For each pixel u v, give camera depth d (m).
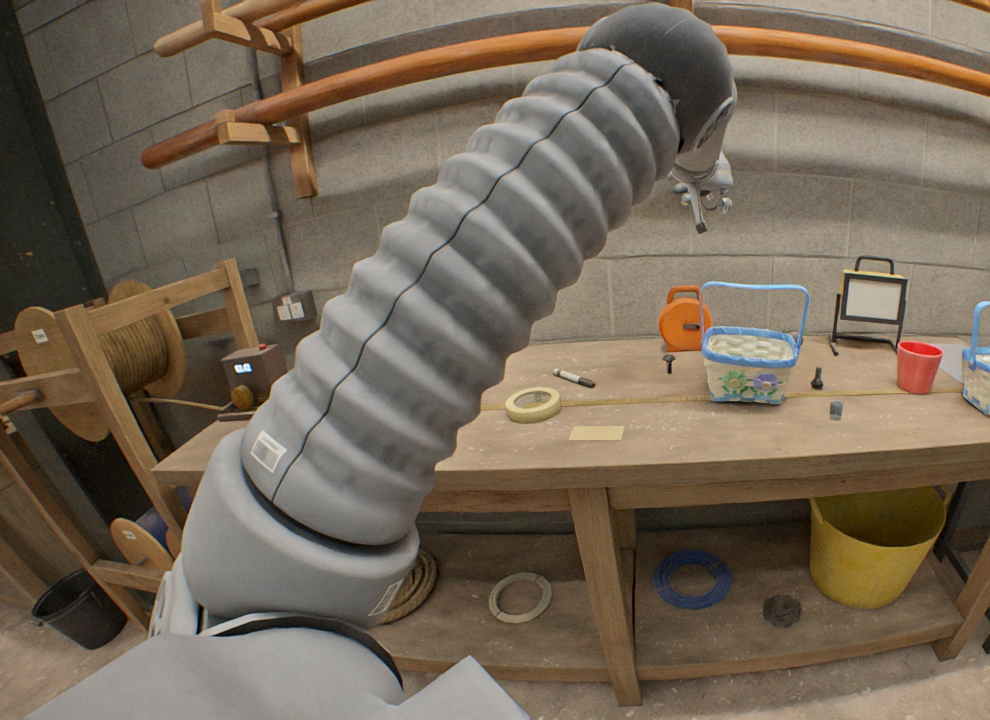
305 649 0.143
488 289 0.189
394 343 0.169
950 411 0.867
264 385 0.881
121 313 0.581
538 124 0.192
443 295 0.179
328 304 0.169
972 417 0.844
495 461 0.713
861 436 0.782
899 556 1.051
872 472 0.829
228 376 0.853
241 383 0.868
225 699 0.084
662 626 1.183
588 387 0.970
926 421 0.830
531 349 1.200
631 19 0.206
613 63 0.199
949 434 0.784
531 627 1.159
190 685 0.075
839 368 1.067
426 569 1.277
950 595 1.243
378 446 0.174
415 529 0.239
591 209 0.213
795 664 1.138
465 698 0.170
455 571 1.325
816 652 1.105
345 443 0.162
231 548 0.131
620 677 1.080
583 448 0.751
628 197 0.232
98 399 0.546
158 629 0.127
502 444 0.760
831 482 0.831
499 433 0.794
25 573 0.760
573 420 0.838
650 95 0.210
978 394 0.846
